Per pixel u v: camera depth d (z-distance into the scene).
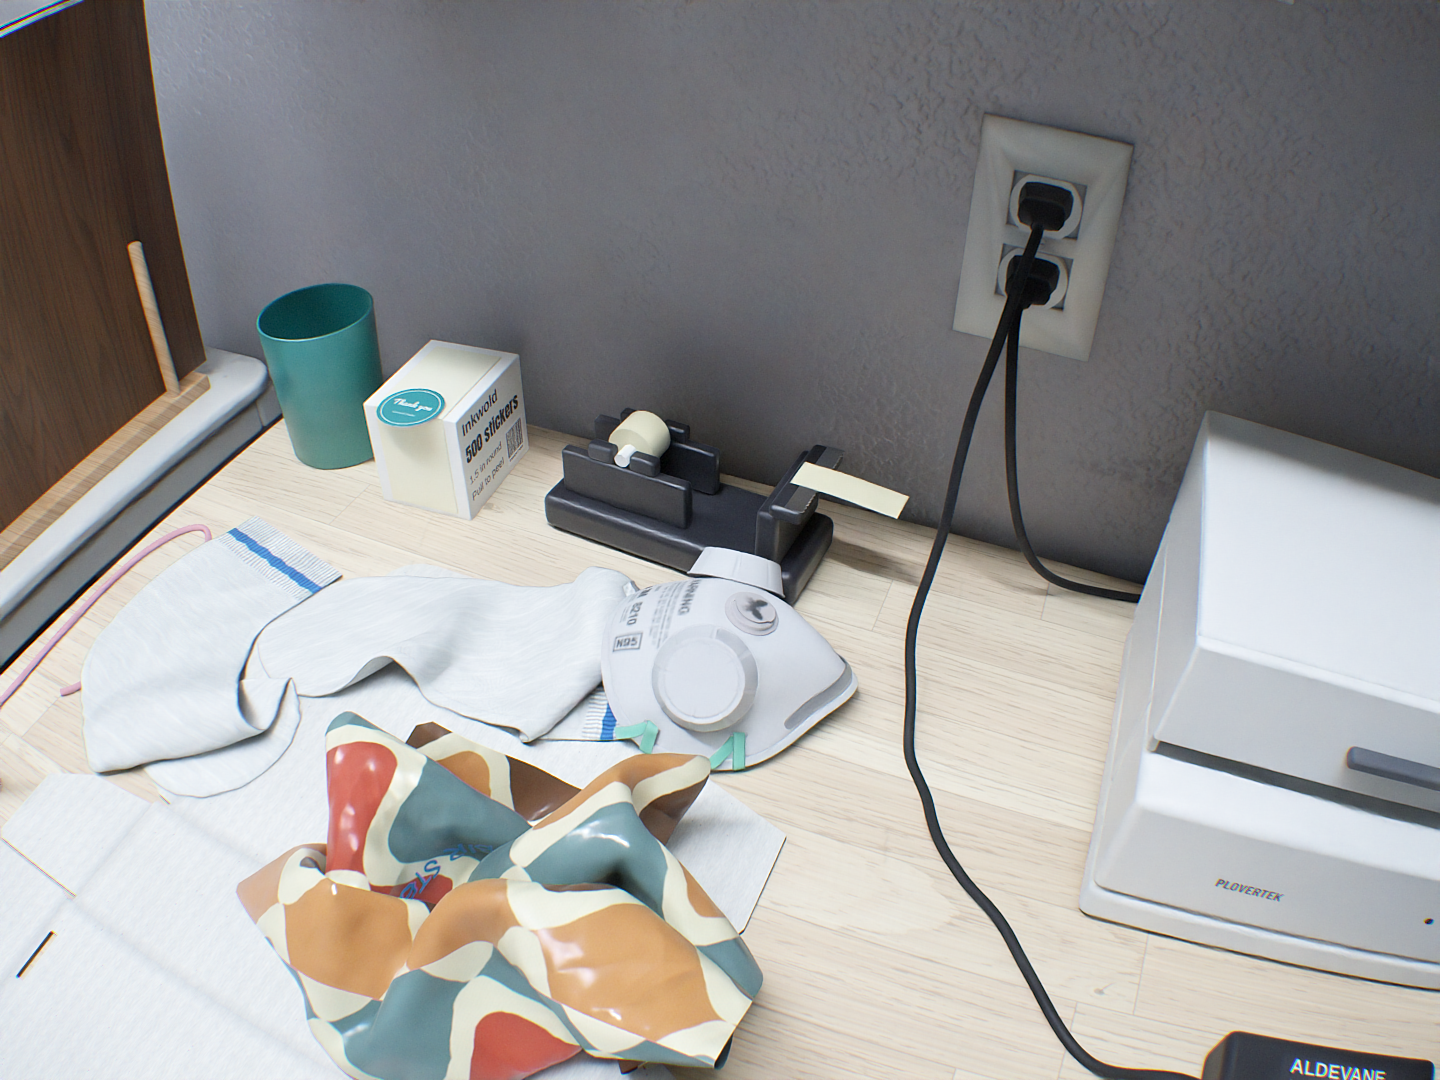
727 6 0.463
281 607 0.523
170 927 0.376
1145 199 0.441
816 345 0.561
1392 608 0.325
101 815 0.416
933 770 0.457
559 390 0.652
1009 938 0.385
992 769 0.457
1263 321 0.450
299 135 0.606
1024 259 0.408
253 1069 0.332
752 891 0.406
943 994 0.372
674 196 0.538
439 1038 0.317
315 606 0.526
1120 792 0.381
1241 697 0.321
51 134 0.502
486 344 0.652
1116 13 0.395
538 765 0.453
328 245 0.653
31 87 0.472
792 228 0.524
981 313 0.505
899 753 0.465
